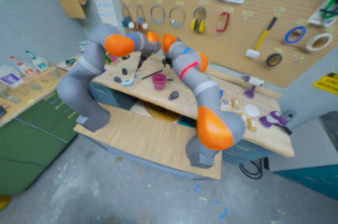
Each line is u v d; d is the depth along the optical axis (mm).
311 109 912
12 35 830
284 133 753
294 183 1256
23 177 964
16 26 829
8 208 947
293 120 1101
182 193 1208
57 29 1131
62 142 1305
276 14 548
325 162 744
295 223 990
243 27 713
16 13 795
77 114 1398
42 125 1012
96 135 784
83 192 1134
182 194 1201
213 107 413
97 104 738
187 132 841
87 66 490
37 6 894
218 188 1243
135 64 1267
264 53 775
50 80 1059
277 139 717
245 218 1041
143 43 646
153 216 1052
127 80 1010
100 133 796
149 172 1346
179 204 1134
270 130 766
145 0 833
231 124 375
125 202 1117
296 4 500
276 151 691
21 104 821
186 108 858
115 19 1104
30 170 1014
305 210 1062
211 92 439
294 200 1132
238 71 1022
